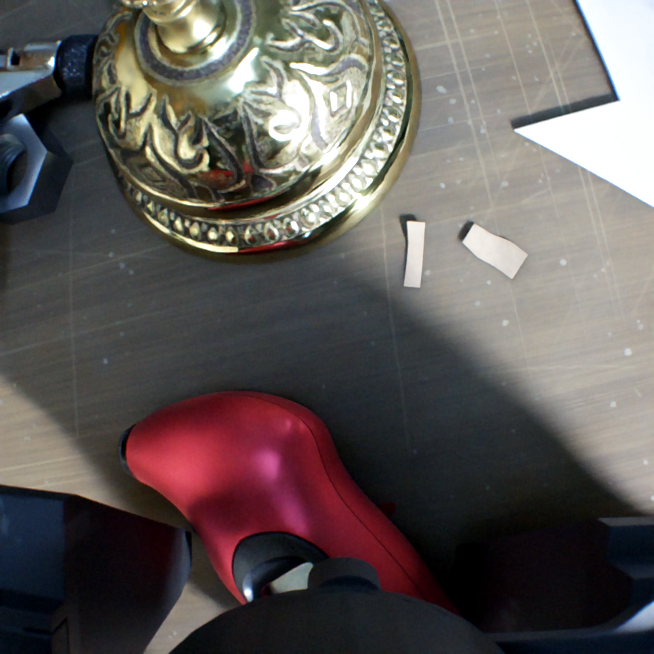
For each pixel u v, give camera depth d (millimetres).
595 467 176
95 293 192
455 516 180
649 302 174
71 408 193
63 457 194
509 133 177
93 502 109
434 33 179
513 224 178
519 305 178
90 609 106
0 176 190
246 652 61
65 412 194
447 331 180
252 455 148
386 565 150
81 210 192
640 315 174
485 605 149
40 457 195
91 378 192
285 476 147
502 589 141
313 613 68
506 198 178
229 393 163
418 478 182
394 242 182
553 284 177
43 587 96
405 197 181
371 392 183
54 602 94
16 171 195
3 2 196
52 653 88
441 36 179
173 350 189
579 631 90
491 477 179
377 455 183
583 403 176
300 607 70
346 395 184
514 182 178
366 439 183
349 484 161
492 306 179
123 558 122
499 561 144
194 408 160
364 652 58
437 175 180
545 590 122
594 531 108
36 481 195
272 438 149
